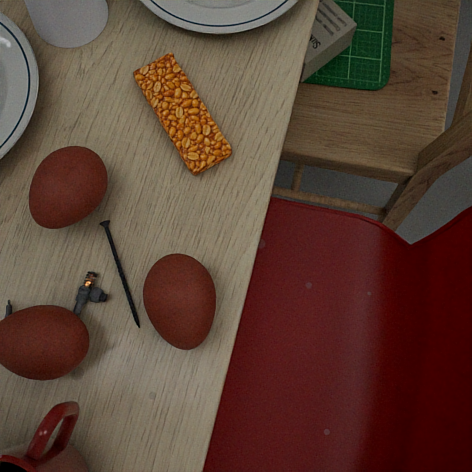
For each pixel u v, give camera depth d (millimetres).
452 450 567
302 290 748
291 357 731
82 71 512
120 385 440
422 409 639
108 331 450
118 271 459
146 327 451
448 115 1311
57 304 456
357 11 855
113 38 521
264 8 509
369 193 1259
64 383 440
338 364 727
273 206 758
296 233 756
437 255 654
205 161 474
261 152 492
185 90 491
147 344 448
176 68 497
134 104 503
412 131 807
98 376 441
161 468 424
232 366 726
